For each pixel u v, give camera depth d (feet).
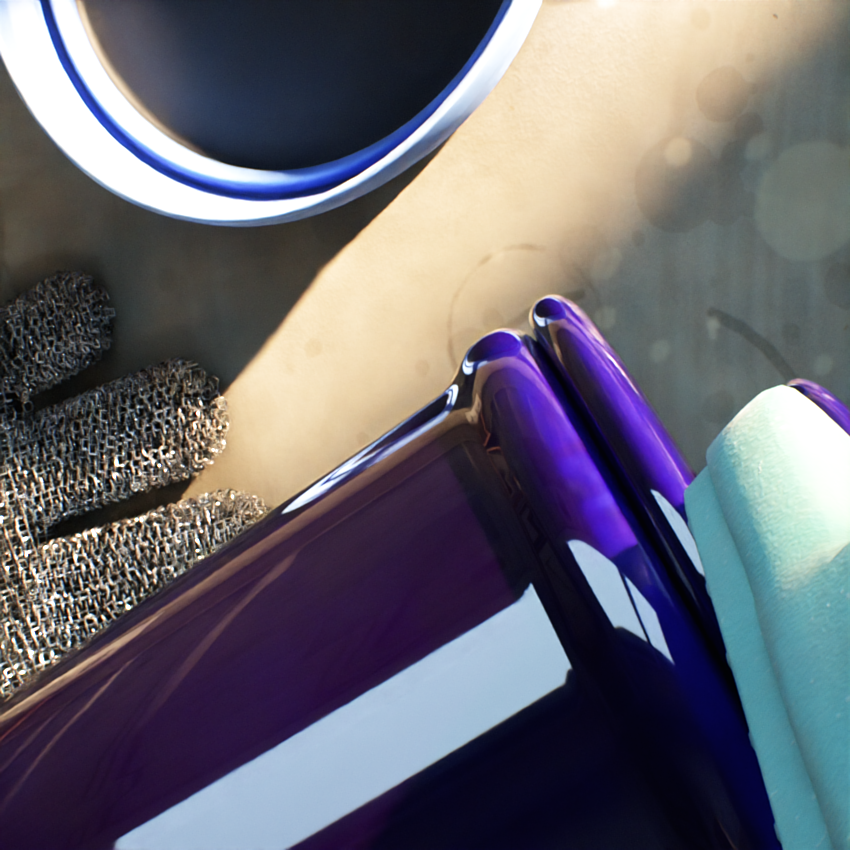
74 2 1.612
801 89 1.367
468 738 0.424
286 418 1.571
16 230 1.676
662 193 1.419
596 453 0.449
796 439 0.372
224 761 0.448
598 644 0.416
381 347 1.529
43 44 1.587
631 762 0.409
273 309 1.569
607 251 1.442
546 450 0.449
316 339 1.554
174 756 0.457
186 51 1.572
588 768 0.412
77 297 1.598
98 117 1.588
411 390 1.521
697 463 1.424
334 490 0.510
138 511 1.641
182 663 0.480
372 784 0.428
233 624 0.480
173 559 1.627
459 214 1.491
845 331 1.367
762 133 1.382
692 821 0.399
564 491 0.438
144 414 1.627
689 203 1.411
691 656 0.408
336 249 1.540
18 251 1.677
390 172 1.409
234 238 1.580
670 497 0.424
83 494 1.616
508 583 0.439
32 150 1.662
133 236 1.622
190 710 0.465
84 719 0.487
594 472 0.441
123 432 1.584
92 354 1.619
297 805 0.433
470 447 0.478
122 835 0.450
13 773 0.487
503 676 0.427
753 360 1.399
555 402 0.465
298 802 0.433
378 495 0.488
